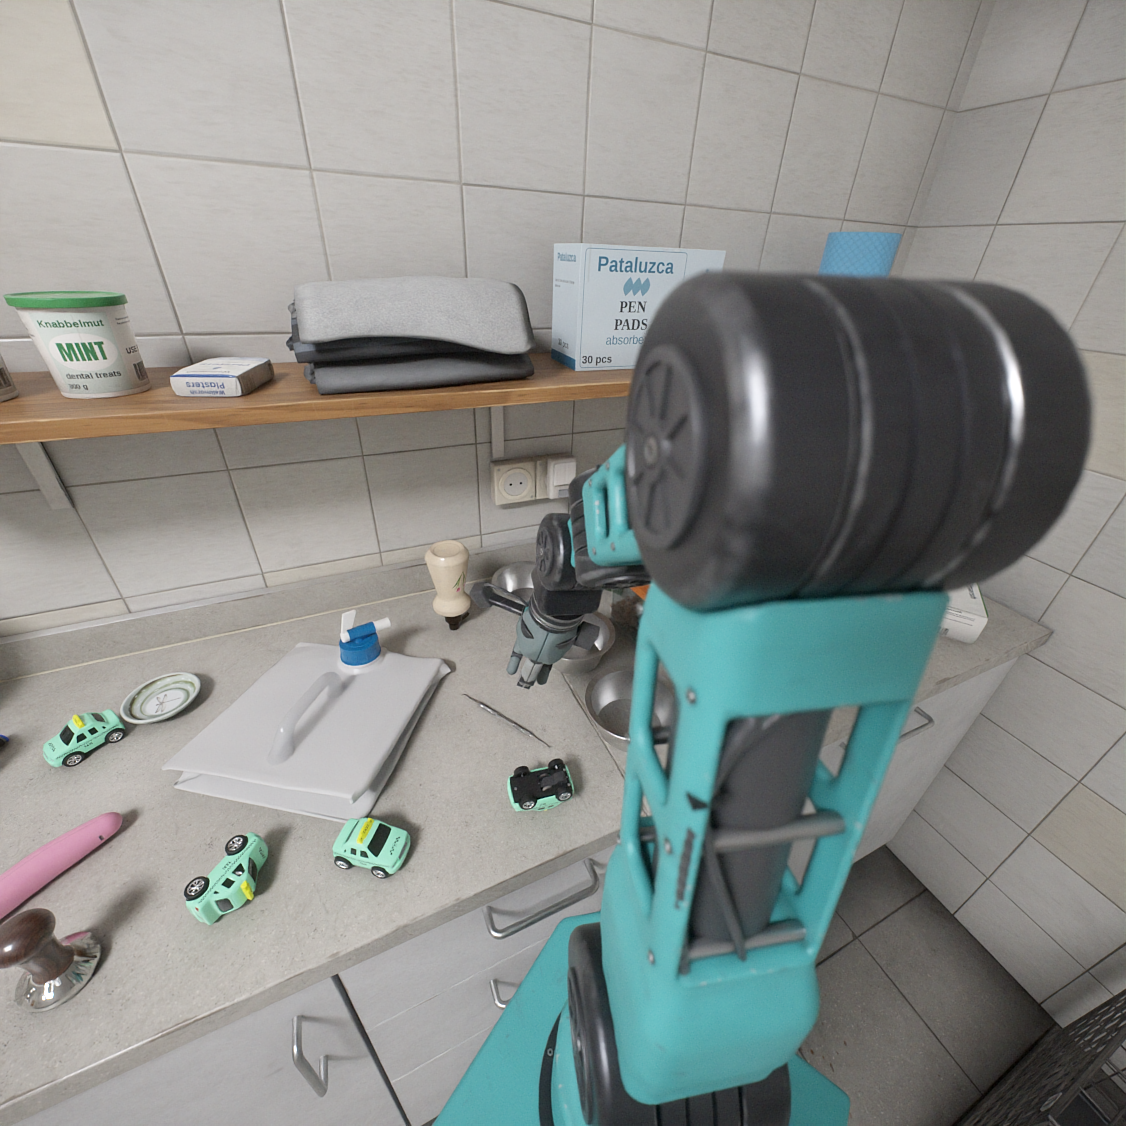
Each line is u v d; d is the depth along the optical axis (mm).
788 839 188
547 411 951
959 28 919
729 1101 271
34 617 762
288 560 883
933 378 109
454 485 945
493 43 659
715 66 782
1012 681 1099
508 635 905
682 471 132
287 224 662
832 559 120
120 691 761
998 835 1184
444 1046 768
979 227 1006
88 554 751
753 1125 273
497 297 609
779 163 902
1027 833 1126
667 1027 210
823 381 105
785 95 848
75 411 492
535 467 973
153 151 581
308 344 552
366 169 668
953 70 956
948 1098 1033
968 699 1032
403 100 650
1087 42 829
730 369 109
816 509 110
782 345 106
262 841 545
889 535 118
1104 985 1046
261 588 887
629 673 770
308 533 874
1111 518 907
